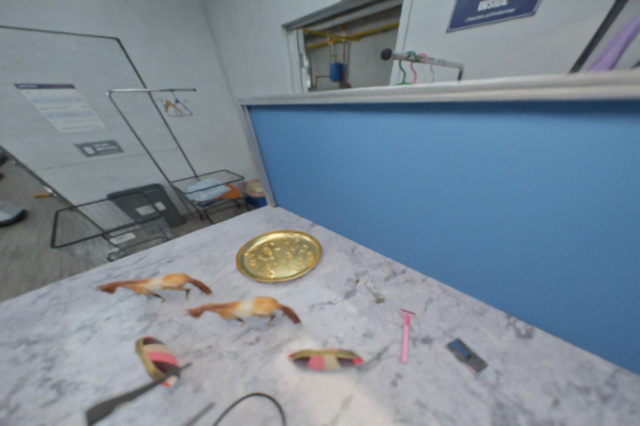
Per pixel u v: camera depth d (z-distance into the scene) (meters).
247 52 1.776
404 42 1.022
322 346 0.467
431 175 0.446
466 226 0.459
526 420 0.351
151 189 2.214
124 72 1.699
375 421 0.356
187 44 1.858
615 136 0.260
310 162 0.698
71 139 1.696
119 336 0.505
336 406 0.376
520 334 0.474
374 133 0.479
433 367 0.423
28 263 1.929
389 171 0.511
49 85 1.494
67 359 0.463
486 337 0.471
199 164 2.446
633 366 0.396
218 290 0.617
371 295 0.582
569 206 0.326
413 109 0.396
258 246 0.783
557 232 0.355
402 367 0.425
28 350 0.484
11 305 0.597
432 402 0.376
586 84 0.240
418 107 0.388
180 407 0.383
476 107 0.333
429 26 0.931
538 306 0.453
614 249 0.320
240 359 0.450
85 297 0.613
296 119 0.625
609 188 0.288
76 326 0.532
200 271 0.689
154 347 0.412
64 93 1.555
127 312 0.563
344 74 3.365
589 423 0.345
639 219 0.285
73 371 0.442
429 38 0.954
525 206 0.365
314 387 0.401
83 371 0.441
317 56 3.581
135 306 0.579
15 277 1.774
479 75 0.914
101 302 0.595
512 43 0.803
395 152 0.471
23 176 4.478
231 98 2.312
